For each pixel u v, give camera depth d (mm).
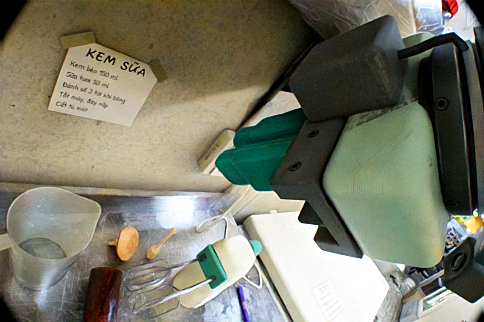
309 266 928
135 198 521
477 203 65
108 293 357
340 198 71
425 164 57
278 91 502
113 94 350
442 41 63
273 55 439
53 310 332
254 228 876
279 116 152
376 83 72
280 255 849
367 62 68
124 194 496
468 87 57
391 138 66
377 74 69
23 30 225
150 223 577
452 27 635
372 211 68
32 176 387
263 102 516
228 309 561
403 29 126
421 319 2893
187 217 672
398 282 4282
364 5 144
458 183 63
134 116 402
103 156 437
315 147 87
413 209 59
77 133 372
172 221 627
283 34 411
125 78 340
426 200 58
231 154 155
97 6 252
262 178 143
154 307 450
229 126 542
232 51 393
